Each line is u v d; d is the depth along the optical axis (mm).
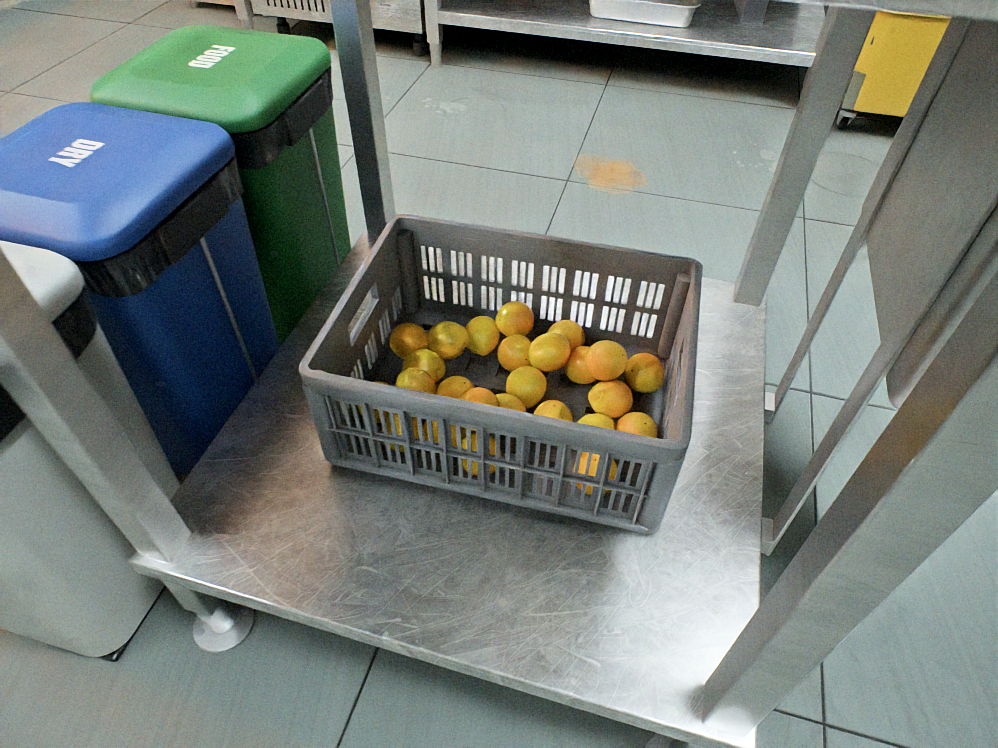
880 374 539
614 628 676
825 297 750
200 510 766
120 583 823
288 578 711
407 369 825
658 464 646
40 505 670
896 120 1877
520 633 672
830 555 385
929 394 305
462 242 874
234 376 965
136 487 642
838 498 392
